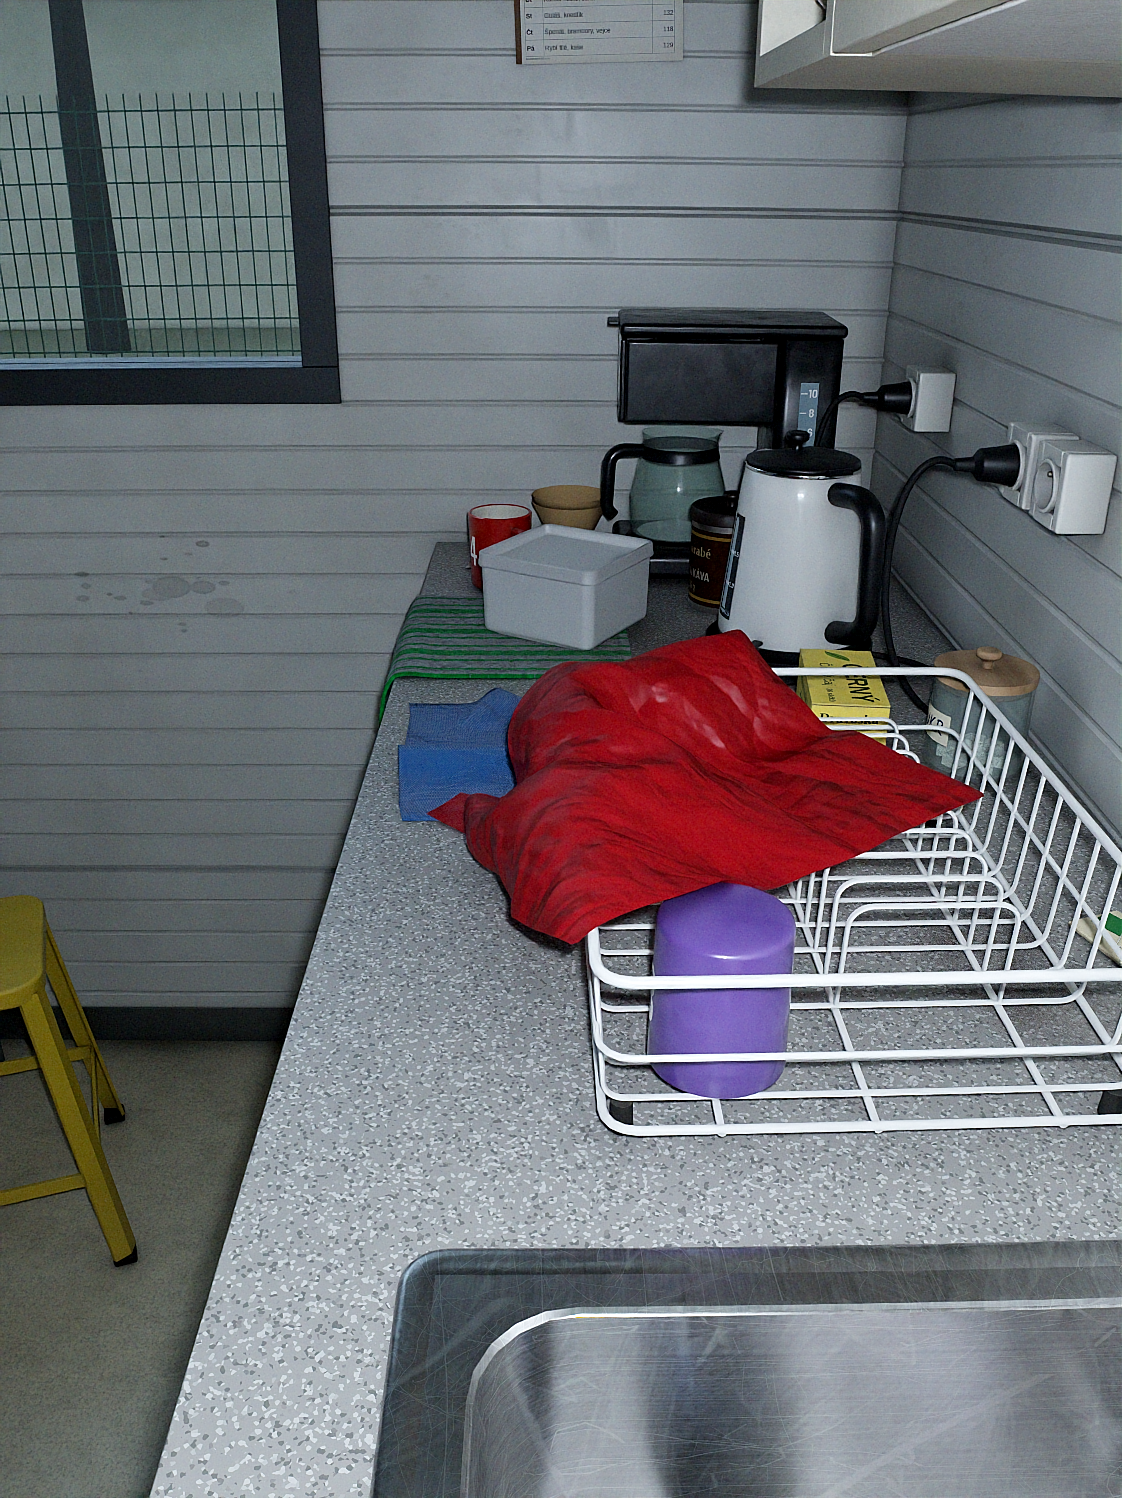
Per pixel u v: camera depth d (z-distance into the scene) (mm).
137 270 11295
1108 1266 596
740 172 1593
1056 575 1112
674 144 1578
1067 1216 629
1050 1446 612
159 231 11155
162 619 1845
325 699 1903
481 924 875
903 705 1238
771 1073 682
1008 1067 736
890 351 1656
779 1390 594
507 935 863
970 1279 590
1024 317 1182
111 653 1868
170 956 2102
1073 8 409
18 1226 1780
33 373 1683
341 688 1896
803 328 1458
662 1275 593
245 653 1871
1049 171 1115
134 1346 1598
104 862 2022
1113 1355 589
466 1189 646
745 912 674
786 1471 615
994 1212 632
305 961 2109
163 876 2034
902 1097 712
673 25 1517
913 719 1207
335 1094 712
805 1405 598
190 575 1819
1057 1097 712
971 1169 660
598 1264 597
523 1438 588
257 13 10415
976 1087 685
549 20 1514
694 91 1551
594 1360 585
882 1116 698
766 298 1660
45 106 10692
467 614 1467
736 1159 667
